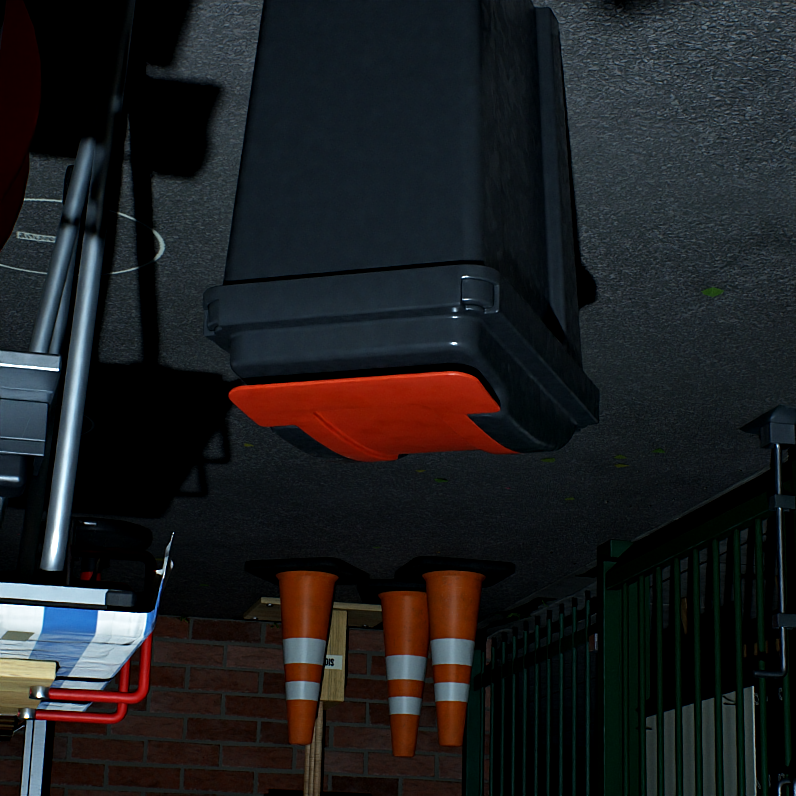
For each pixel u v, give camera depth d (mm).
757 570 3758
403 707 5256
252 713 5920
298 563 5014
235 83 2279
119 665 1960
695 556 4075
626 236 2724
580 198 2593
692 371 3337
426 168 1721
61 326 2494
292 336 1716
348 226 1726
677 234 2711
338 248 1721
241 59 2217
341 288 1688
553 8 2076
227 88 2292
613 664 4517
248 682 5940
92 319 1886
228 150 2470
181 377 3460
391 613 5316
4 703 2129
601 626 4551
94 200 1916
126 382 3500
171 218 2706
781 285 2902
